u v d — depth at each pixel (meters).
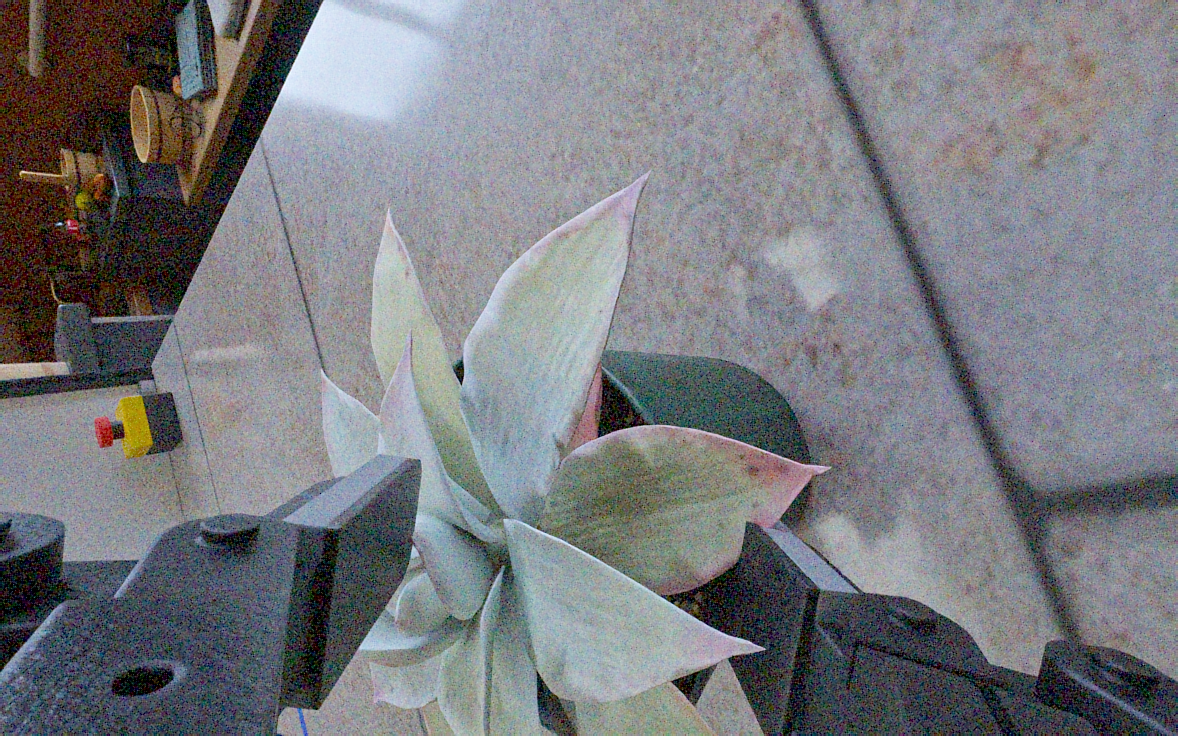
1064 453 0.139
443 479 0.104
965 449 0.153
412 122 0.304
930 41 0.146
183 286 2.583
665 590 0.099
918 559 0.164
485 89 0.262
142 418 0.723
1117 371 0.131
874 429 0.168
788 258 0.178
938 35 0.145
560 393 0.095
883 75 0.154
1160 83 0.120
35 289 2.849
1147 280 0.125
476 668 0.106
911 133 0.152
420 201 0.309
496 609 0.109
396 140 0.317
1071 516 0.140
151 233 2.192
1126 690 0.052
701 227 0.197
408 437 0.110
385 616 0.117
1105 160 0.127
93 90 1.887
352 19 0.331
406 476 0.090
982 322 0.147
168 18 1.689
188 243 2.336
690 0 0.189
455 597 0.101
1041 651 0.147
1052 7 0.130
